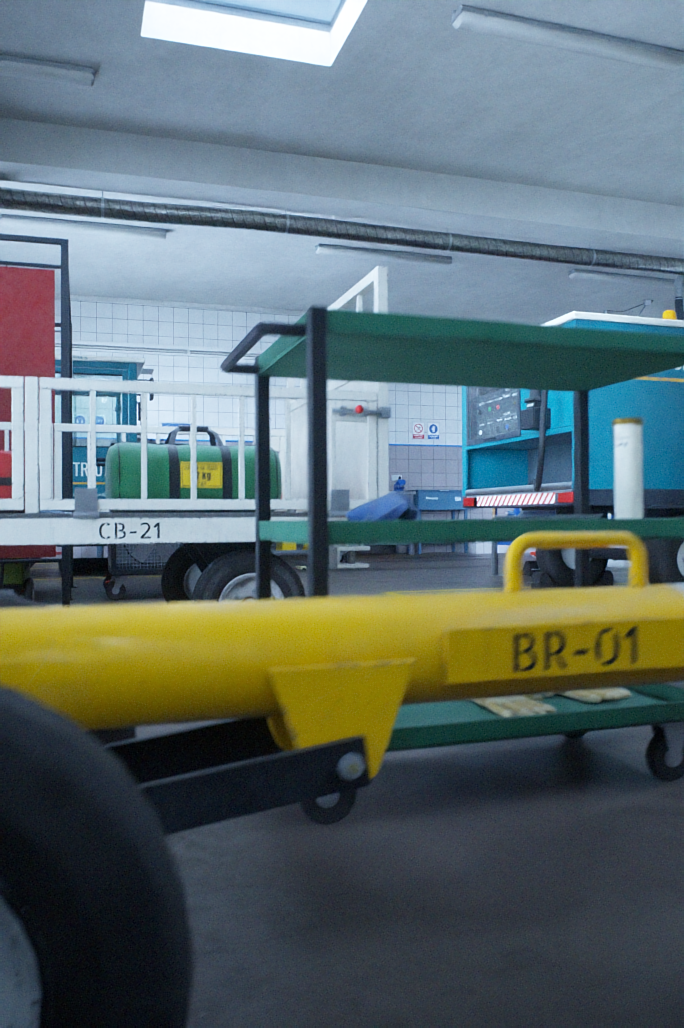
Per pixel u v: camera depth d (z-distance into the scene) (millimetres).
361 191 6838
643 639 987
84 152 6170
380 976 921
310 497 1327
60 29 4907
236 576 2905
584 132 6302
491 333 1420
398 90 5669
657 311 11862
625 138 6402
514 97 5769
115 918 527
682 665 1004
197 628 844
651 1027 820
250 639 853
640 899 1101
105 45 5085
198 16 5094
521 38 4878
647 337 1518
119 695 809
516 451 5821
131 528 2702
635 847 1276
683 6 4716
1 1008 545
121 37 5002
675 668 1018
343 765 837
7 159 6005
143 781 952
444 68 5389
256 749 992
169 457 2926
